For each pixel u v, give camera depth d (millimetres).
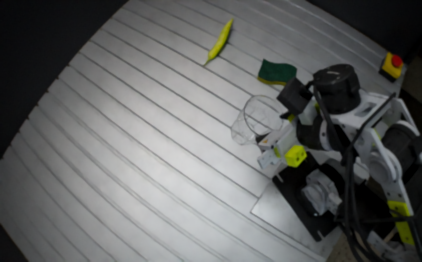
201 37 879
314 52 858
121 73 839
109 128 778
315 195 554
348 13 864
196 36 881
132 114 805
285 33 884
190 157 748
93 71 846
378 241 414
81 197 711
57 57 798
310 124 433
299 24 898
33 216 686
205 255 662
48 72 794
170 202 709
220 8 931
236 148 755
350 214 466
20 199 702
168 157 749
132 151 755
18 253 627
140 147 759
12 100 698
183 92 812
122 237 687
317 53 857
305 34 883
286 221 674
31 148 769
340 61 848
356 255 319
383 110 318
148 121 784
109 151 755
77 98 814
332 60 849
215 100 803
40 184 729
